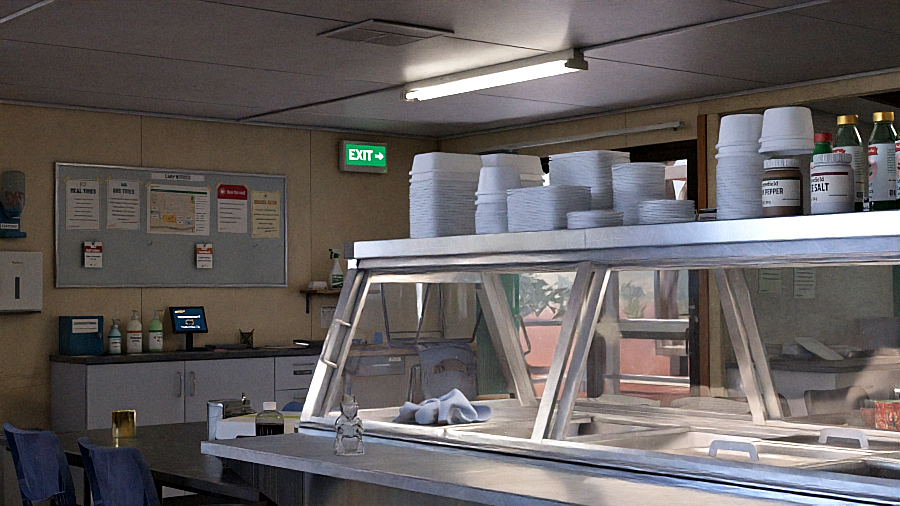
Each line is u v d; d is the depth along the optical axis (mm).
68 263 7760
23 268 7480
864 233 2311
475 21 5469
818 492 2194
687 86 7244
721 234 2551
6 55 6175
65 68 6535
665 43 5988
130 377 7467
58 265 7722
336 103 7785
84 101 7648
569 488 2395
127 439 4656
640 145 8017
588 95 7544
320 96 7509
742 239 2513
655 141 7924
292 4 5125
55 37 5753
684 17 5424
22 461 4353
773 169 2518
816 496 2197
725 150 2868
